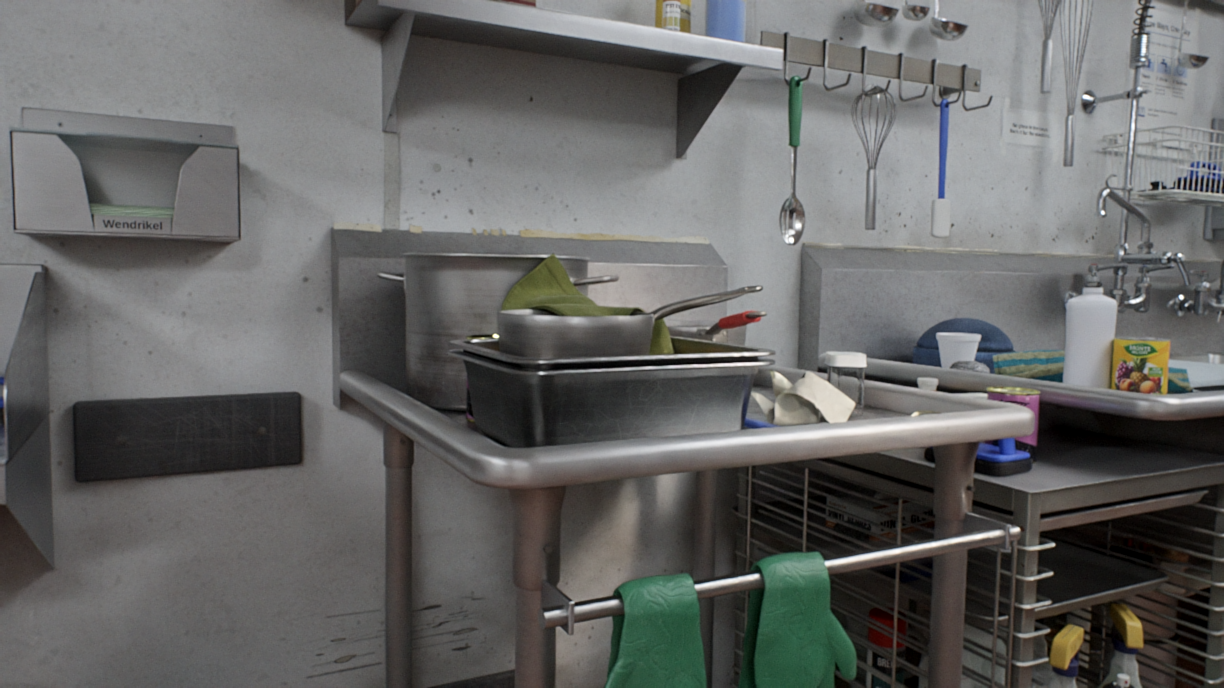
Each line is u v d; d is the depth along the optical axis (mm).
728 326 1355
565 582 1663
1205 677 1413
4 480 908
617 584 1718
